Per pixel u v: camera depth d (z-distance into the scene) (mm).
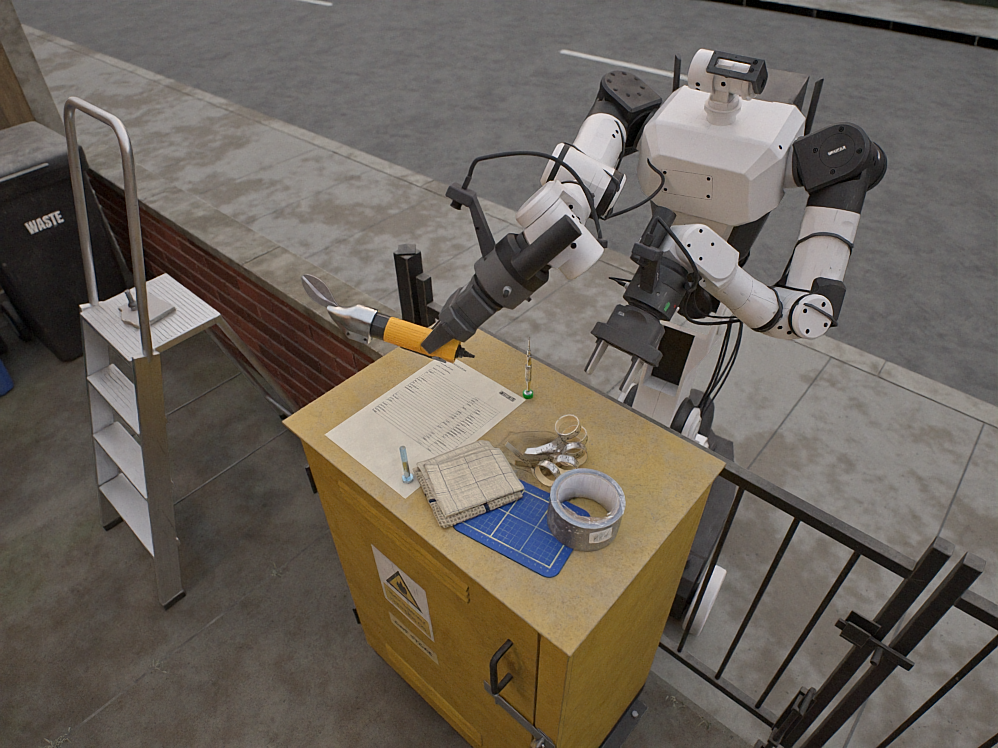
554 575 896
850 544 1056
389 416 1145
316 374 2204
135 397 1699
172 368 2695
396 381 1216
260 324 2333
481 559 922
